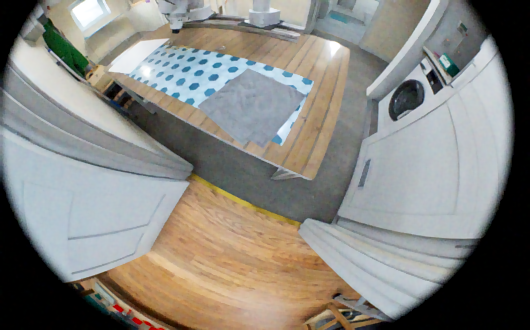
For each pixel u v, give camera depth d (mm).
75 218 146
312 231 632
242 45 540
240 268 645
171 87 440
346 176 950
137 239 505
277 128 363
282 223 821
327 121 375
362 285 113
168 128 1151
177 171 787
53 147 121
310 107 395
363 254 227
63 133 148
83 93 452
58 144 138
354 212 655
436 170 256
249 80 435
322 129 365
